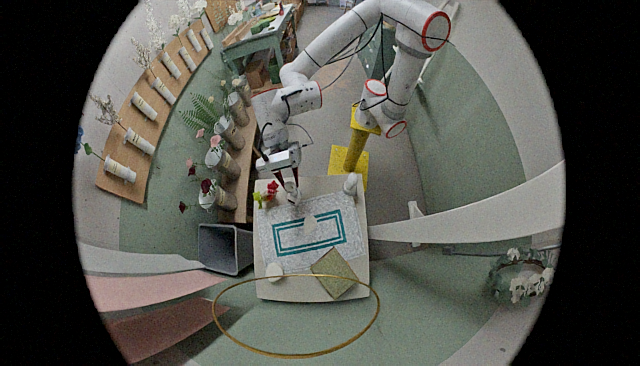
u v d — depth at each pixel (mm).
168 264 442
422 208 1248
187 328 138
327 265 436
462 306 195
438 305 271
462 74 476
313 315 403
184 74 480
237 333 247
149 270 291
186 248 624
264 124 332
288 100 318
